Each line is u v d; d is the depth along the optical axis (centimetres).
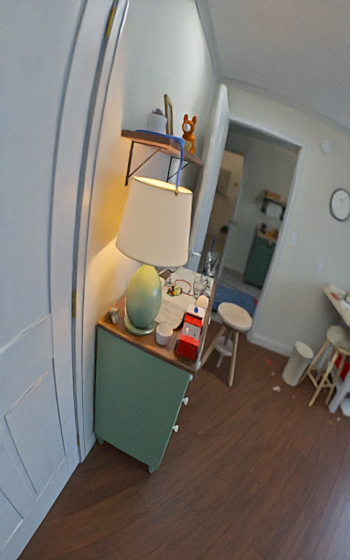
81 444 107.7
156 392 96.6
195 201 253.5
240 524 96.7
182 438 147.6
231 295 328.6
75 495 95.4
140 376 97.0
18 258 47.3
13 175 39.4
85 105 53.5
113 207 86.8
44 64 35.6
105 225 84.7
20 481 57.6
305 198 211.5
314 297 233.5
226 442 149.8
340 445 146.6
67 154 53.8
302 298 239.0
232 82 201.8
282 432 161.7
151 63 77.5
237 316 194.2
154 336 96.7
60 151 50.9
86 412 109.0
